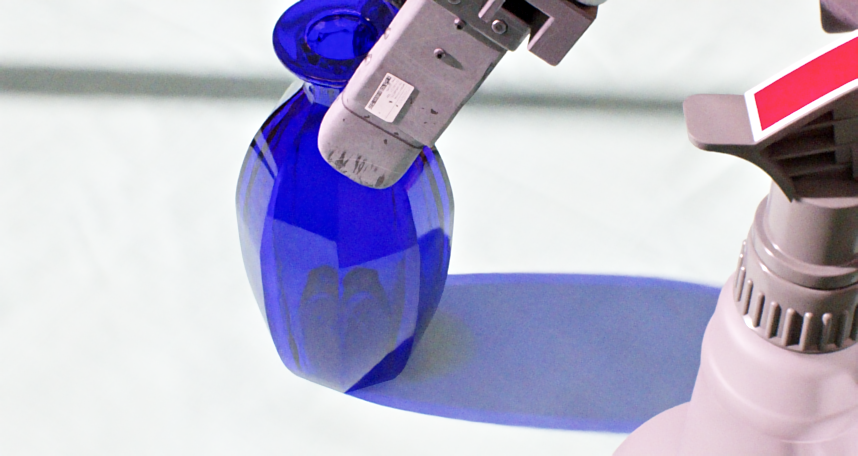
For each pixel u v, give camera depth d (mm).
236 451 658
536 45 536
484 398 674
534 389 677
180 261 719
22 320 698
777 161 379
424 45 560
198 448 658
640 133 768
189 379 679
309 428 665
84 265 717
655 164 756
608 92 785
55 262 718
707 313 702
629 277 715
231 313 701
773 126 371
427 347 690
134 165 754
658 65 797
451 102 571
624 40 808
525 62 798
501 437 663
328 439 662
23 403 671
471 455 657
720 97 381
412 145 588
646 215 737
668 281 713
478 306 704
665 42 807
